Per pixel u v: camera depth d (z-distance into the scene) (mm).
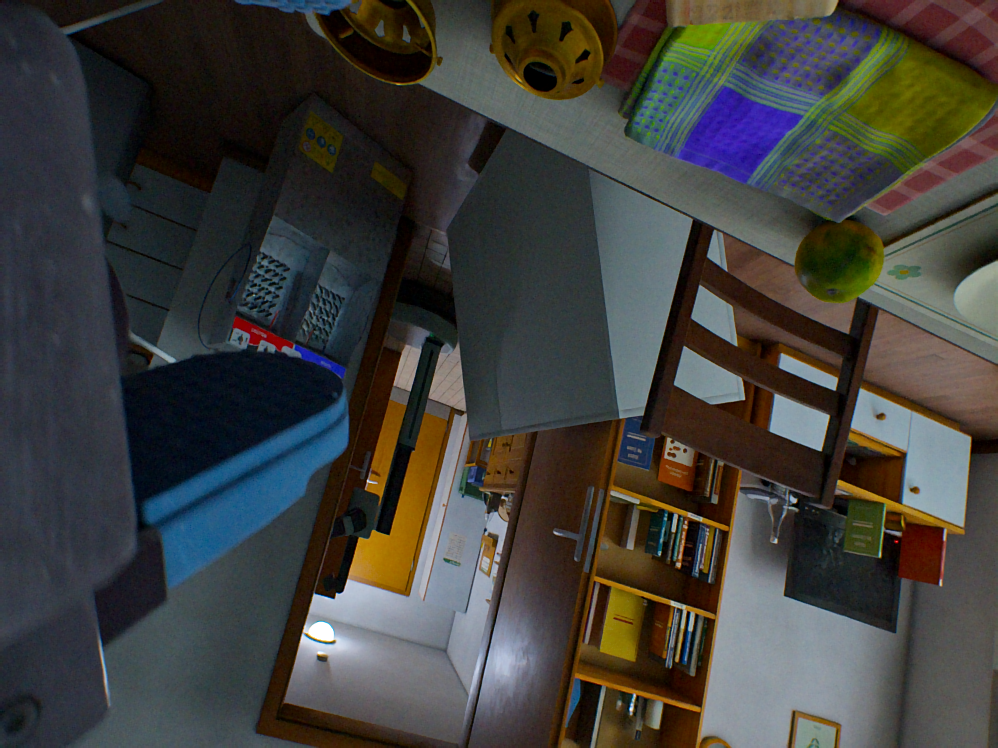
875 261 545
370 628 6480
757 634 2882
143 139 2478
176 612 2240
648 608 2728
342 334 2299
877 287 651
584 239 1248
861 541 2694
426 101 1840
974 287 578
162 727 2184
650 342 1218
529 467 2686
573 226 1290
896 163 457
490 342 1902
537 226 1473
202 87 2159
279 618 2331
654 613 2612
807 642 2951
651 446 2634
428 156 2127
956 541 3012
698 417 950
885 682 3044
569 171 1286
